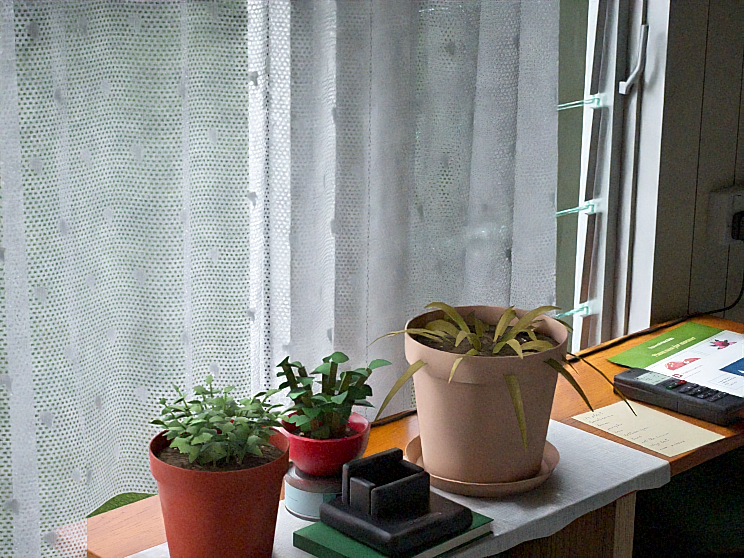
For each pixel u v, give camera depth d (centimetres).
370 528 162.6
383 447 191.2
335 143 178.7
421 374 177.9
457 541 166.8
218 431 166.7
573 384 172.7
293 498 172.5
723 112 235.9
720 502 208.9
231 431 156.7
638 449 191.7
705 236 239.5
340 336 193.4
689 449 191.7
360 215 191.5
